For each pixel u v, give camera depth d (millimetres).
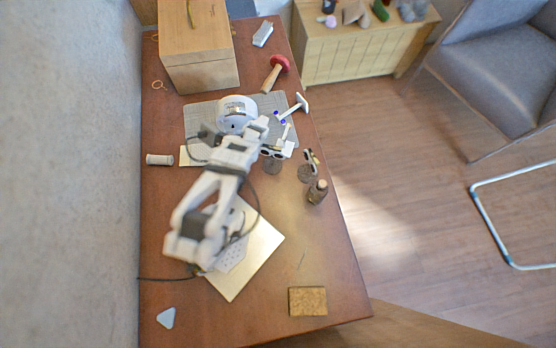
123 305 416
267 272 481
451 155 1536
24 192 276
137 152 573
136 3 702
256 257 481
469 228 1359
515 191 1446
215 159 326
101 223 398
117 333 388
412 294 1229
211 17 579
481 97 1252
